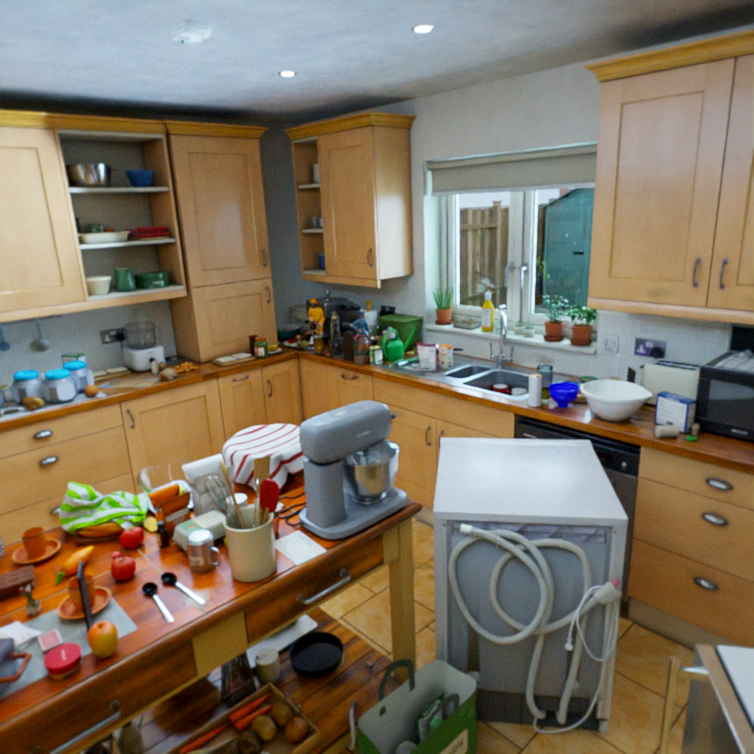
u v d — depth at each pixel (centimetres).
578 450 231.5
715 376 225.7
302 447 169.4
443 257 384.3
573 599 192.6
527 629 190.8
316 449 165.4
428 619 268.6
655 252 240.8
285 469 202.7
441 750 178.3
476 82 313.6
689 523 228.6
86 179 319.5
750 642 221.9
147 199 369.3
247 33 209.9
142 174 337.1
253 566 152.2
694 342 268.3
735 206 215.8
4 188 290.3
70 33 201.1
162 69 256.1
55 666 123.0
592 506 189.1
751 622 219.9
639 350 286.8
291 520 183.7
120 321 372.5
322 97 336.7
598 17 209.3
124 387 331.9
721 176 217.2
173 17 189.4
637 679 230.2
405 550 193.3
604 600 184.8
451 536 192.4
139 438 333.4
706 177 220.5
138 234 343.7
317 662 218.9
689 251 230.6
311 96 332.2
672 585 239.7
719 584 225.5
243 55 239.0
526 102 301.7
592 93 276.5
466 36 225.9
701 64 213.5
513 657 202.9
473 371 346.6
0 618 144.1
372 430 176.8
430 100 345.2
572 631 196.2
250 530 148.9
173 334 398.8
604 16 208.4
